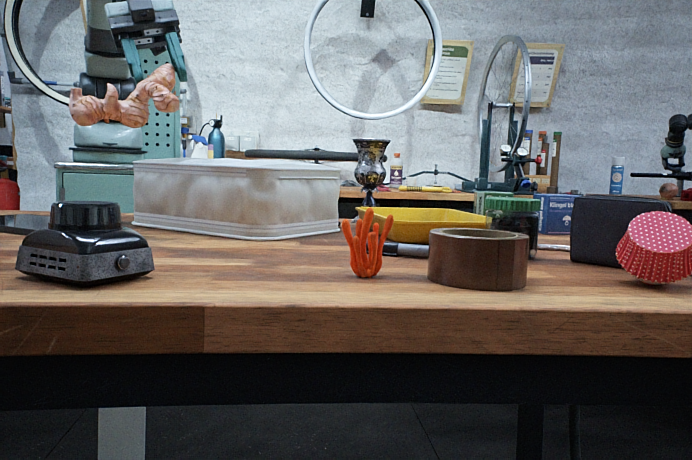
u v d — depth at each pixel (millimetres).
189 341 458
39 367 494
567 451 2053
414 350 476
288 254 716
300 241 840
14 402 495
